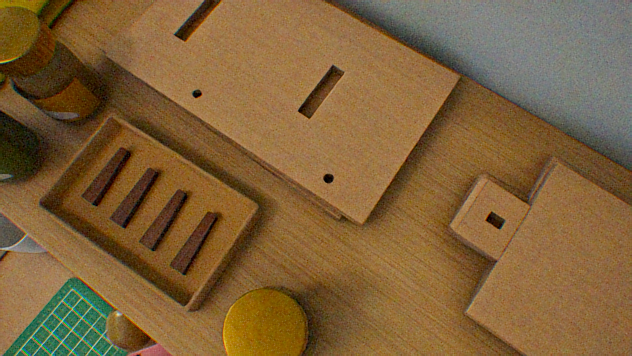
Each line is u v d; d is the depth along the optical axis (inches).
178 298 10.70
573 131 11.79
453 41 11.77
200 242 10.95
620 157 11.50
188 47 12.29
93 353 31.33
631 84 9.47
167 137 12.26
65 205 11.58
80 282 32.85
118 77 12.87
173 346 10.61
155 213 11.45
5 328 32.11
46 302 32.59
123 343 28.98
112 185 11.71
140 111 12.52
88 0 13.73
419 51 12.86
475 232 10.53
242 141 11.39
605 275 10.15
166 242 11.21
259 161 11.60
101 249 10.65
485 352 10.38
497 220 10.89
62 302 32.45
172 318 10.80
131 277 11.13
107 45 12.80
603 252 10.31
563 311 9.94
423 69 11.88
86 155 11.64
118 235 11.30
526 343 9.76
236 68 12.04
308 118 11.55
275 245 11.27
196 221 11.36
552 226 10.52
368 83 11.80
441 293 10.81
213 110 11.68
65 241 11.45
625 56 9.01
